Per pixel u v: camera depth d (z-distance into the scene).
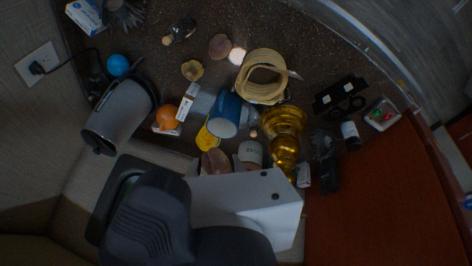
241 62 0.342
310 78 0.338
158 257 0.061
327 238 0.474
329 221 0.502
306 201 0.681
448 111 0.923
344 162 0.537
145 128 0.632
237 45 0.310
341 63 0.287
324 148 0.475
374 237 0.306
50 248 0.240
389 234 0.267
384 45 0.805
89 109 0.481
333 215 0.496
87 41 0.315
